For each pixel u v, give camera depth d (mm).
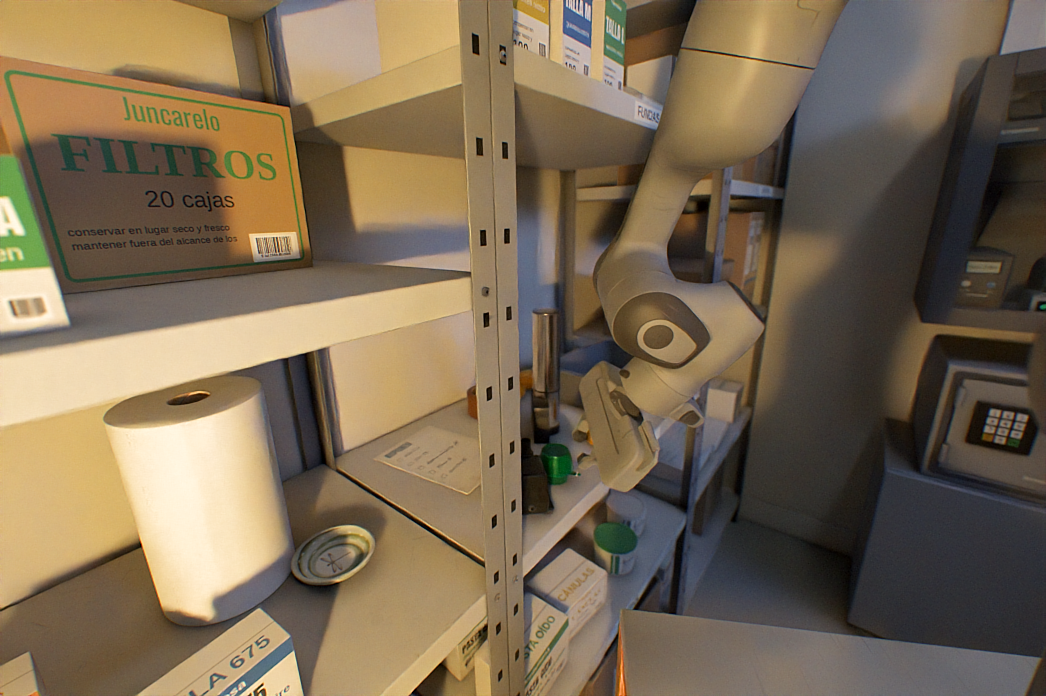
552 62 434
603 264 581
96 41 488
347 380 802
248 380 512
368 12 721
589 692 964
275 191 468
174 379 233
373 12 728
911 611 1260
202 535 439
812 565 1664
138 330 223
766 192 1302
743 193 1097
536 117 539
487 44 361
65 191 342
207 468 427
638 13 1038
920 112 1315
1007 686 359
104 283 369
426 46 499
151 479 413
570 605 825
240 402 449
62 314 227
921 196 1355
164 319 247
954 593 1187
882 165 1395
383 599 491
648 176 496
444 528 601
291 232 488
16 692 327
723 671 377
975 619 1171
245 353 258
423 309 358
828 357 1606
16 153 320
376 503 658
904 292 1432
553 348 797
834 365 1600
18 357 188
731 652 393
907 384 1481
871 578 1305
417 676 427
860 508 1653
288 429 731
